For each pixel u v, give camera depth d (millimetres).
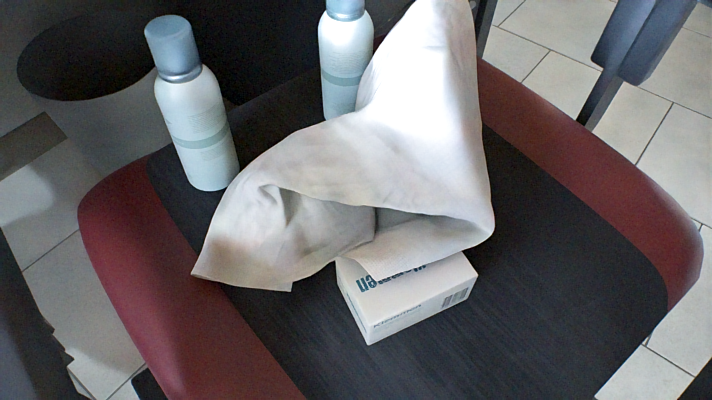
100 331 895
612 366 390
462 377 377
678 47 1374
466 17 378
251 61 973
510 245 445
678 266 431
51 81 983
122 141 940
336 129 376
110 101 853
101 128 898
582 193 478
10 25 956
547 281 424
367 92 411
